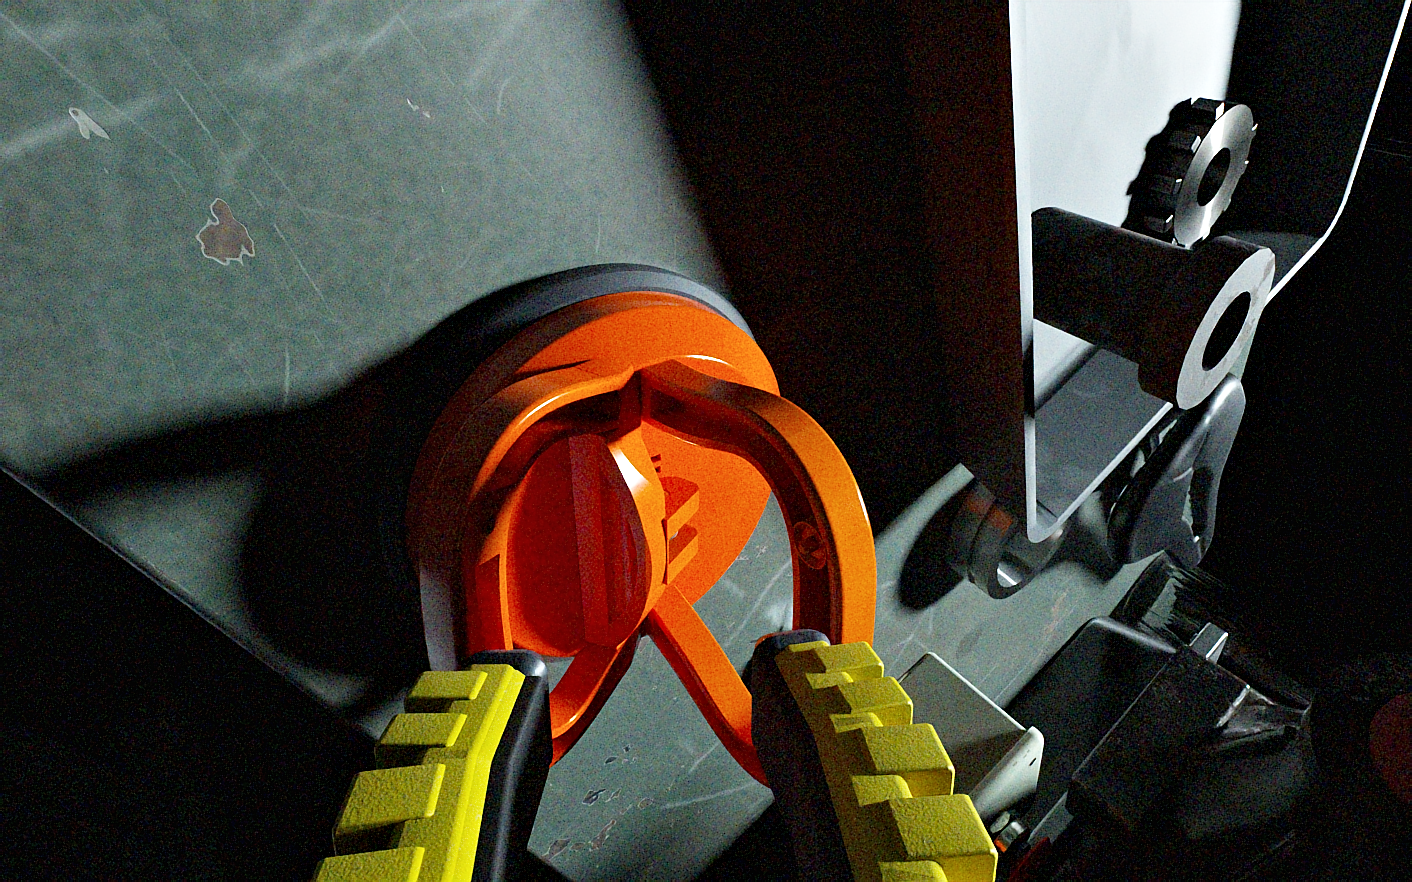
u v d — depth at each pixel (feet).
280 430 0.527
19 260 0.402
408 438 0.561
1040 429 1.194
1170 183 1.113
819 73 0.682
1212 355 0.908
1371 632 13.171
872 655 0.416
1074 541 1.719
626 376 0.561
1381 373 14.499
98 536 0.487
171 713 2.060
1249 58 1.179
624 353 0.574
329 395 0.538
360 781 0.319
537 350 0.553
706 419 0.565
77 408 0.448
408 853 0.283
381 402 0.565
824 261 0.795
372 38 0.458
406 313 0.547
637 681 0.919
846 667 0.406
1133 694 1.893
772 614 1.043
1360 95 1.172
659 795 1.073
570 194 0.585
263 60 0.430
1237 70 1.171
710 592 0.930
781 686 0.400
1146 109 1.050
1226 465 9.756
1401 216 9.794
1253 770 1.224
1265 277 0.867
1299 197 1.333
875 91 0.733
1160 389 0.866
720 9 0.593
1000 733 1.323
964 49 0.635
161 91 0.408
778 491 0.479
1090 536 1.777
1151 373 0.858
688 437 0.550
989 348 0.879
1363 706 1.033
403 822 0.301
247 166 0.448
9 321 0.411
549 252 0.596
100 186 0.410
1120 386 1.213
